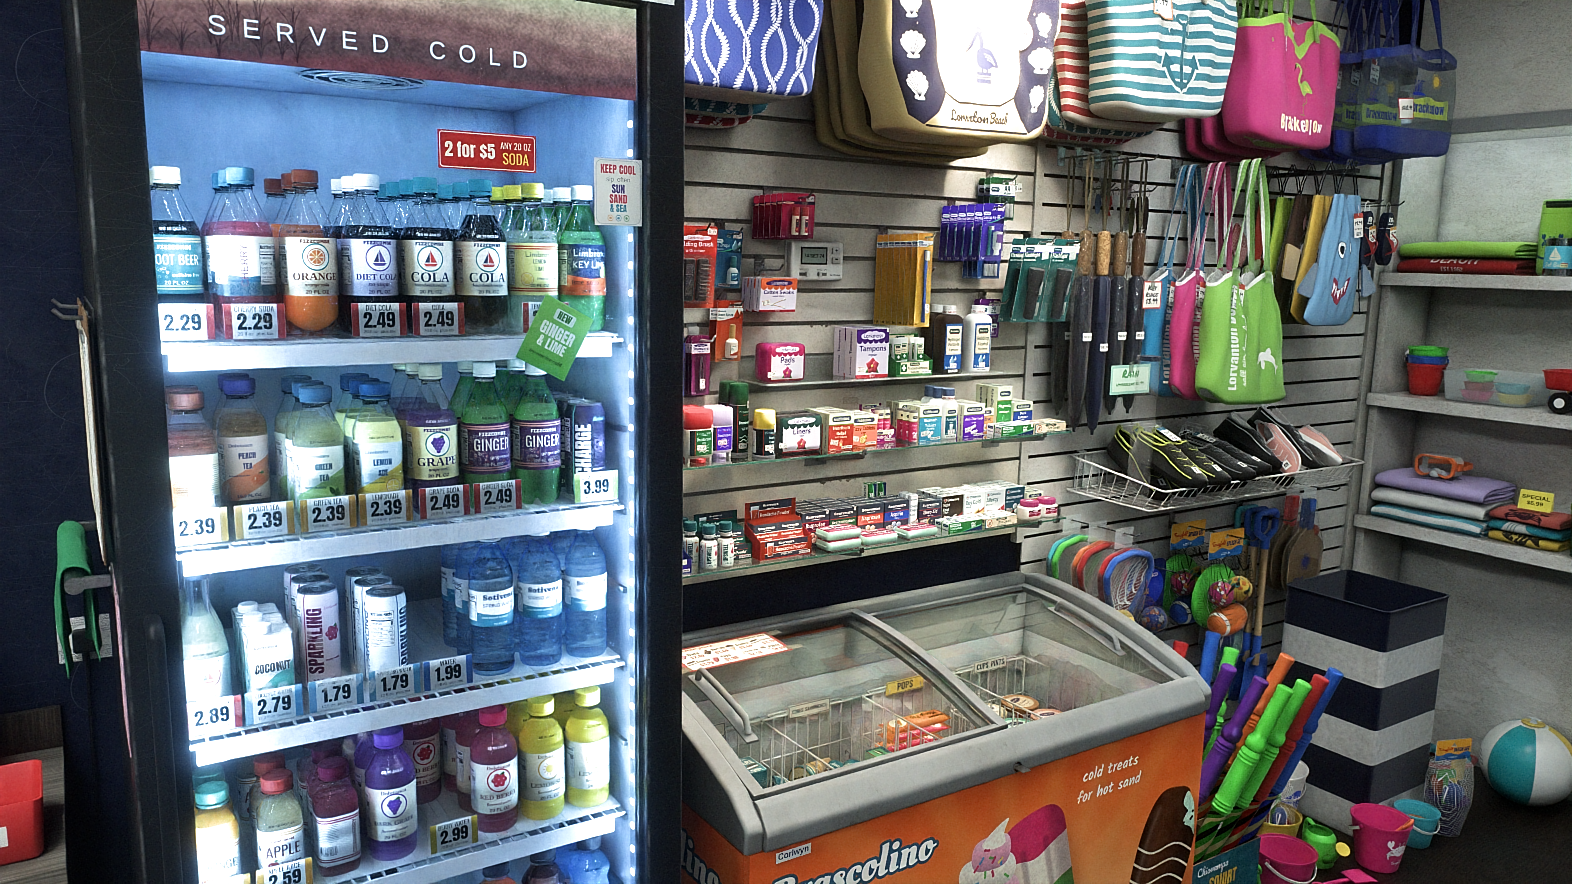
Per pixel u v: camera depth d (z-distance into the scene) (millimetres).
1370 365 3943
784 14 2159
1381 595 3721
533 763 1820
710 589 2614
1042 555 3185
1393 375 3970
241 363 1468
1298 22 3462
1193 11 2753
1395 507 3929
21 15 1758
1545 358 3730
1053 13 2499
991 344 2959
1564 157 3641
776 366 2471
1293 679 3621
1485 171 3844
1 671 1872
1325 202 3308
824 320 2655
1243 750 2757
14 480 1843
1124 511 3352
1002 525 2818
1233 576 3381
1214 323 3018
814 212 2445
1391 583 3690
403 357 1580
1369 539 4043
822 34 2438
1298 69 3063
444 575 1858
